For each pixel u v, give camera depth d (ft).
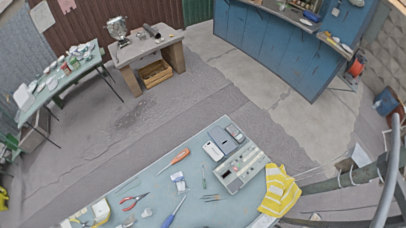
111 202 1.731
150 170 2.047
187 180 1.990
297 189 1.872
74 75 3.316
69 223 1.383
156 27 5.600
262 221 1.602
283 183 1.859
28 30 2.485
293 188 1.860
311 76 5.065
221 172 1.908
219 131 2.375
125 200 1.763
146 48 4.650
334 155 4.481
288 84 6.332
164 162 2.122
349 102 5.968
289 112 5.535
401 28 2.361
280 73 6.384
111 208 1.681
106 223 1.540
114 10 5.266
